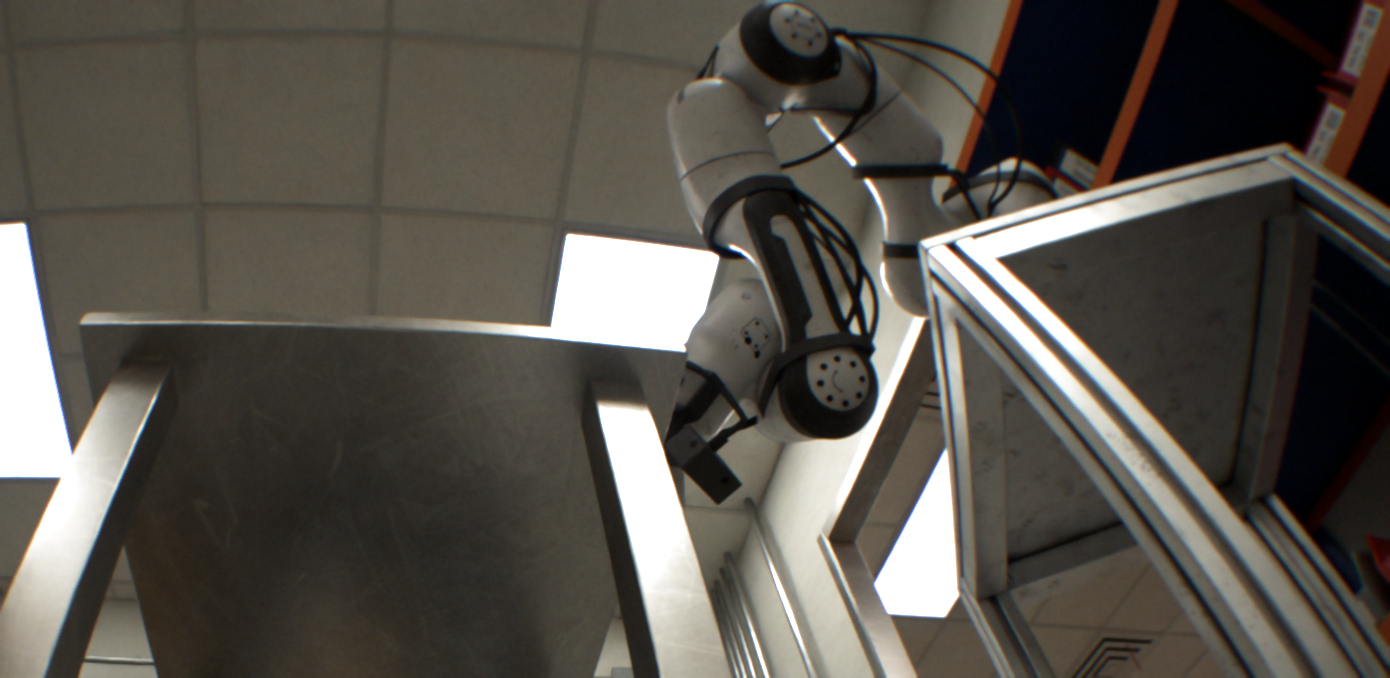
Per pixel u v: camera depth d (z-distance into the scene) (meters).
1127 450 0.396
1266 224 0.519
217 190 2.619
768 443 3.498
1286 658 0.291
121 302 2.897
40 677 0.392
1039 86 1.355
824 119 0.862
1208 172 0.495
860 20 2.202
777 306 0.771
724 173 0.796
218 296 2.918
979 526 0.740
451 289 2.957
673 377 0.623
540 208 2.736
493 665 0.860
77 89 2.292
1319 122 0.670
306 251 2.815
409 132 2.518
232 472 0.672
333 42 2.277
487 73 2.380
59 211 2.598
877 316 0.802
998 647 0.777
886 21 2.194
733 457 3.551
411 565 0.756
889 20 2.191
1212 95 0.964
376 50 2.307
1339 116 0.635
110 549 0.487
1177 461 0.376
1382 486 0.945
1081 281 0.585
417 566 0.758
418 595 0.784
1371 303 0.797
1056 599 4.279
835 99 0.827
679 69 2.362
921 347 2.473
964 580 0.839
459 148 2.568
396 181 2.644
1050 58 1.305
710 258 2.870
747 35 0.754
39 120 2.350
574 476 0.691
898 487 3.681
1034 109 1.395
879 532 3.885
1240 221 0.489
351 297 2.960
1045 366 0.458
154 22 2.165
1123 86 1.321
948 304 0.579
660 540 0.505
